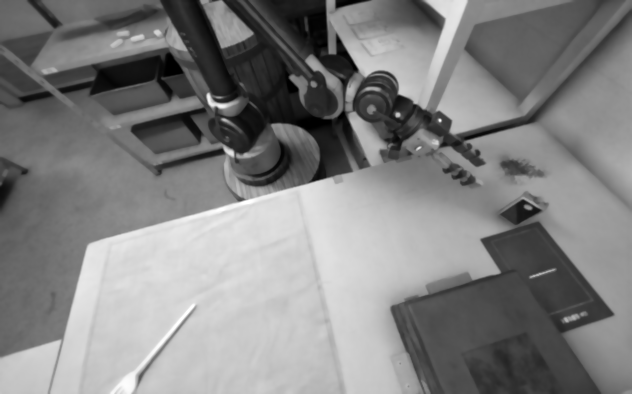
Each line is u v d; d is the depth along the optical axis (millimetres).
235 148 675
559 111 643
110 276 560
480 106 727
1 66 2136
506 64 753
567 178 593
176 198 1676
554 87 613
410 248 537
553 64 588
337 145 1801
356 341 456
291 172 803
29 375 472
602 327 436
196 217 623
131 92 1327
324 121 1789
